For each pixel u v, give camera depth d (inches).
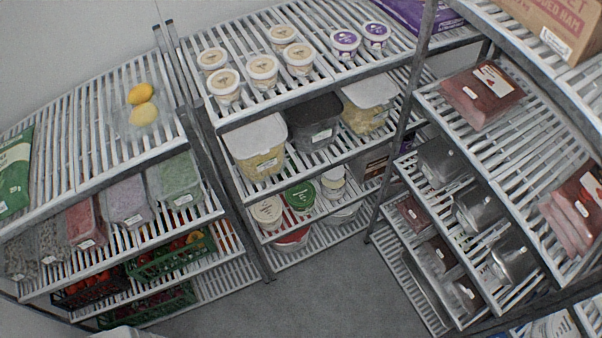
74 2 30.35
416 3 40.93
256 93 34.69
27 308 37.86
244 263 80.59
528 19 23.15
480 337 45.25
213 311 73.82
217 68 34.55
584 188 26.89
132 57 41.20
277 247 73.09
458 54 55.10
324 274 78.91
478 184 45.29
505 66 43.30
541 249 28.43
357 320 72.55
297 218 61.40
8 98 32.70
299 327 71.96
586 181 27.25
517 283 37.03
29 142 30.81
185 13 40.59
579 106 19.38
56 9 29.40
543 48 22.47
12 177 26.94
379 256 80.98
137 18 37.29
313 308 74.41
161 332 70.22
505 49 24.34
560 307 26.88
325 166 48.67
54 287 37.95
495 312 39.64
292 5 44.25
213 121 32.79
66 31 32.42
